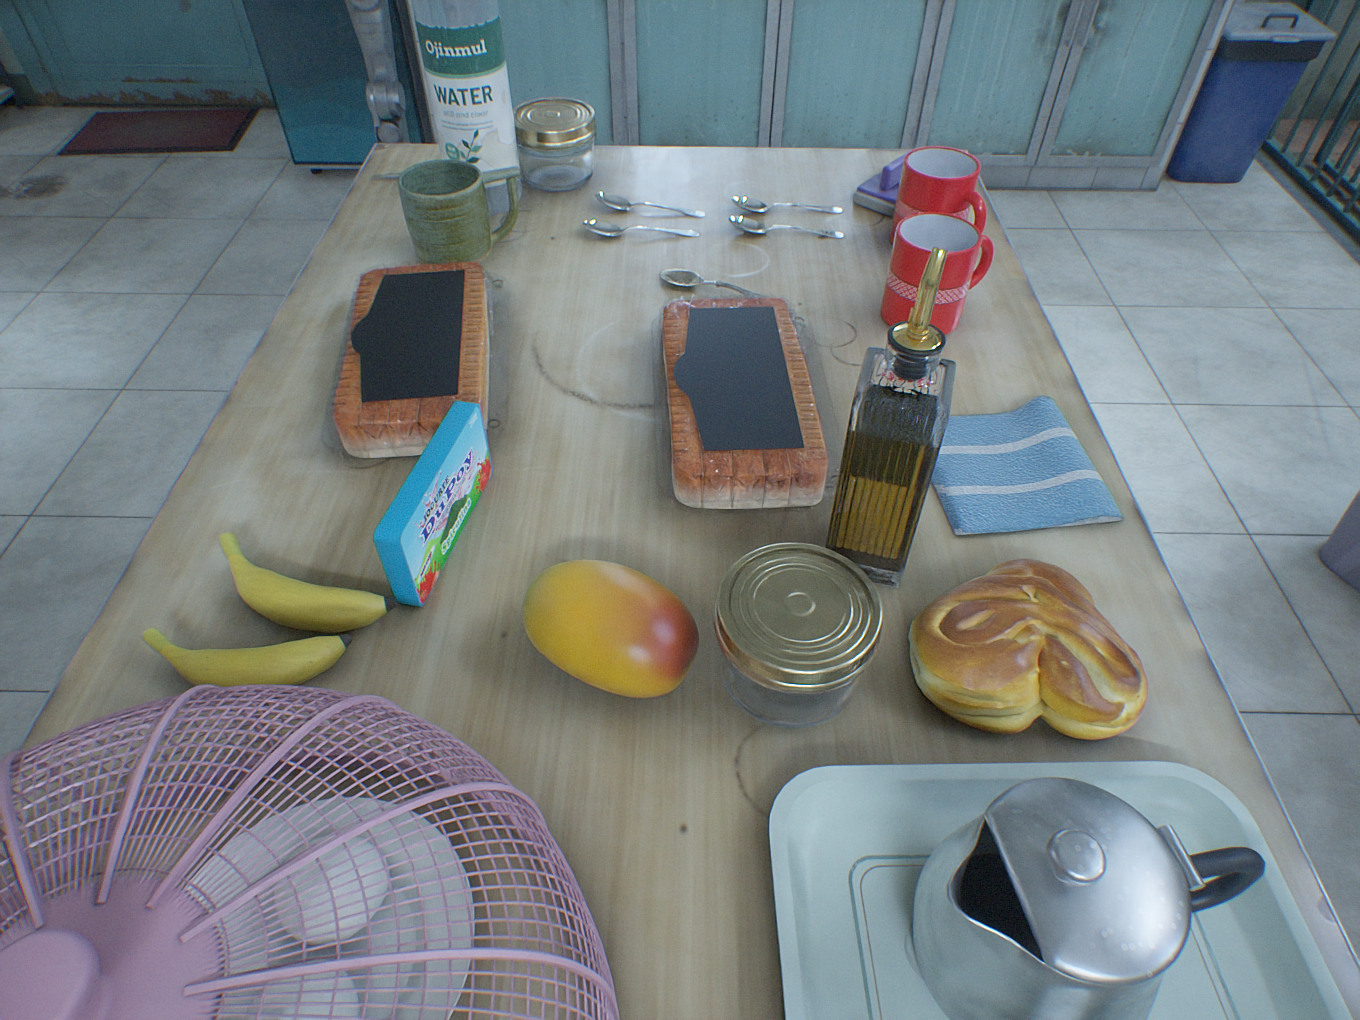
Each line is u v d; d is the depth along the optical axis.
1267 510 1.760
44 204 2.625
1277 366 2.091
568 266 0.971
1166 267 2.400
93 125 2.995
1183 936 0.377
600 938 0.484
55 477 1.814
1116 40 2.383
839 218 1.048
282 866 0.347
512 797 0.431
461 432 0.662
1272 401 2.000
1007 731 0.560
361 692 0.592
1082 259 2.427
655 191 1.094
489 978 0.470
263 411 0.796
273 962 0.472
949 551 0.682
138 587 0.654
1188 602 1.598
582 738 0.569
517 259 0.980
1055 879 0.388
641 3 2.338
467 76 0.931
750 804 0.538
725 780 0.549
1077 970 0.367
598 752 0.562
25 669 1.490
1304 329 2.198
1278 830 0.528
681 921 0.491
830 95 2.500
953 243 0.874
